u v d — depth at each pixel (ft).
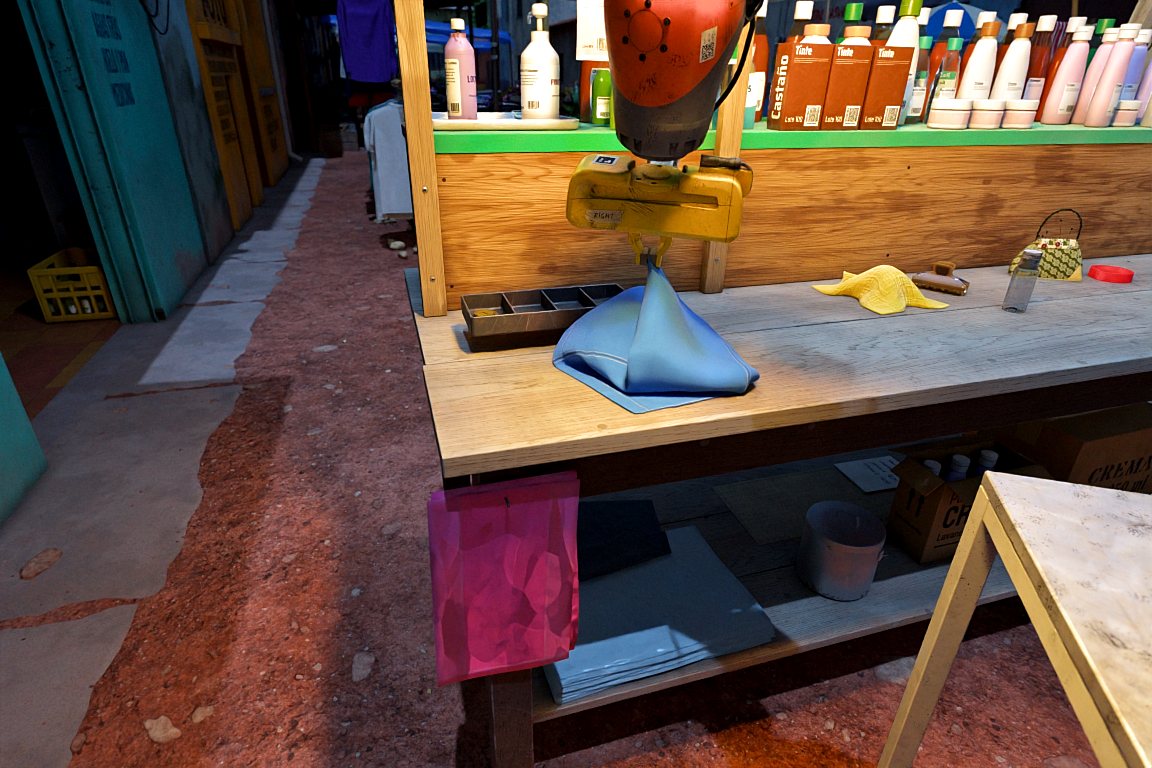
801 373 2.649
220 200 14.547
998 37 21.451
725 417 2.296
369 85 15.712
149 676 4.230
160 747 3.784
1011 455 4.274
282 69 29.653
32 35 8.334
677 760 3.768
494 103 19.465
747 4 2.017
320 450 6.804
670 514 4.629
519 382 2.528
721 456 2.586
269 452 6.756
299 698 4.105
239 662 4.346
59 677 4.199
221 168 15.413
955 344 2.973
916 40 3.786
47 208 11.904
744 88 3.152
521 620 2.520
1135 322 3.293
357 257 13.997
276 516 5.786
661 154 2.093
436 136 2.895
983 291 3.741
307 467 6.502
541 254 3.290
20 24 12.860
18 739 3.807
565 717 4.005
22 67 13.151
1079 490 1.950
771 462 2.685
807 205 3.630
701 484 4.979
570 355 2.618
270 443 6.917
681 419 2.274
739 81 3.130
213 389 8.052
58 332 9.713
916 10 3.714
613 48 1.929
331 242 15.179
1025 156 3.936
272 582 5.030
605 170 2.246
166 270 10.576
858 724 3.997
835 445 2.755
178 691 4.136
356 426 7.272
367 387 8.188
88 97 8.769
